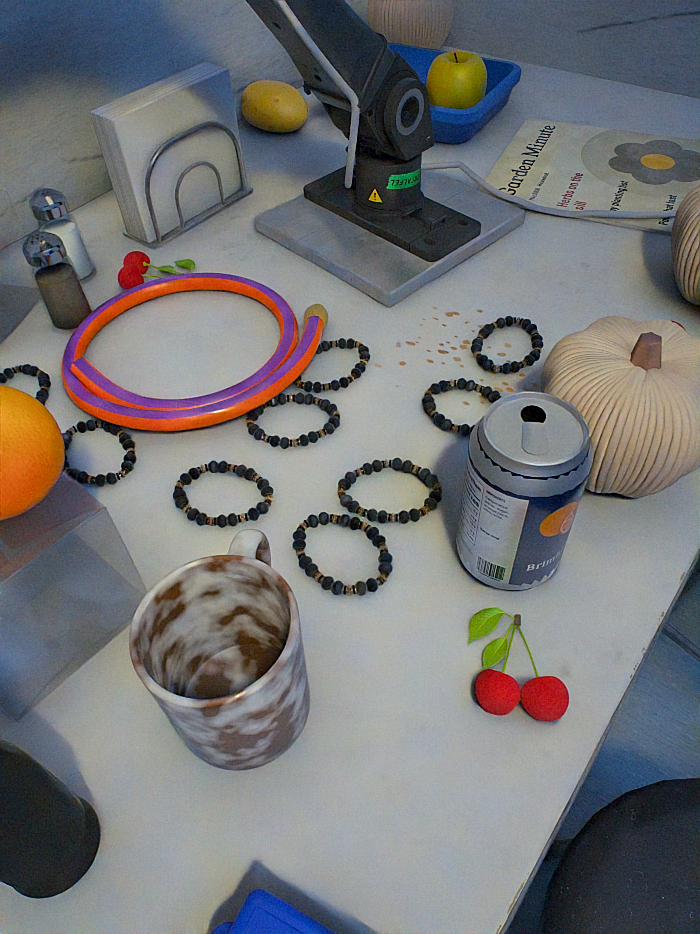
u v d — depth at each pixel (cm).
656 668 117.2
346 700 39.9
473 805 35.9
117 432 54.0
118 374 59.5
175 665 38.0
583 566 45.0
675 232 59.0
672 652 118.9
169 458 52.8
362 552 46.5
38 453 33.7
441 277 66.6
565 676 40.2
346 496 48.5
